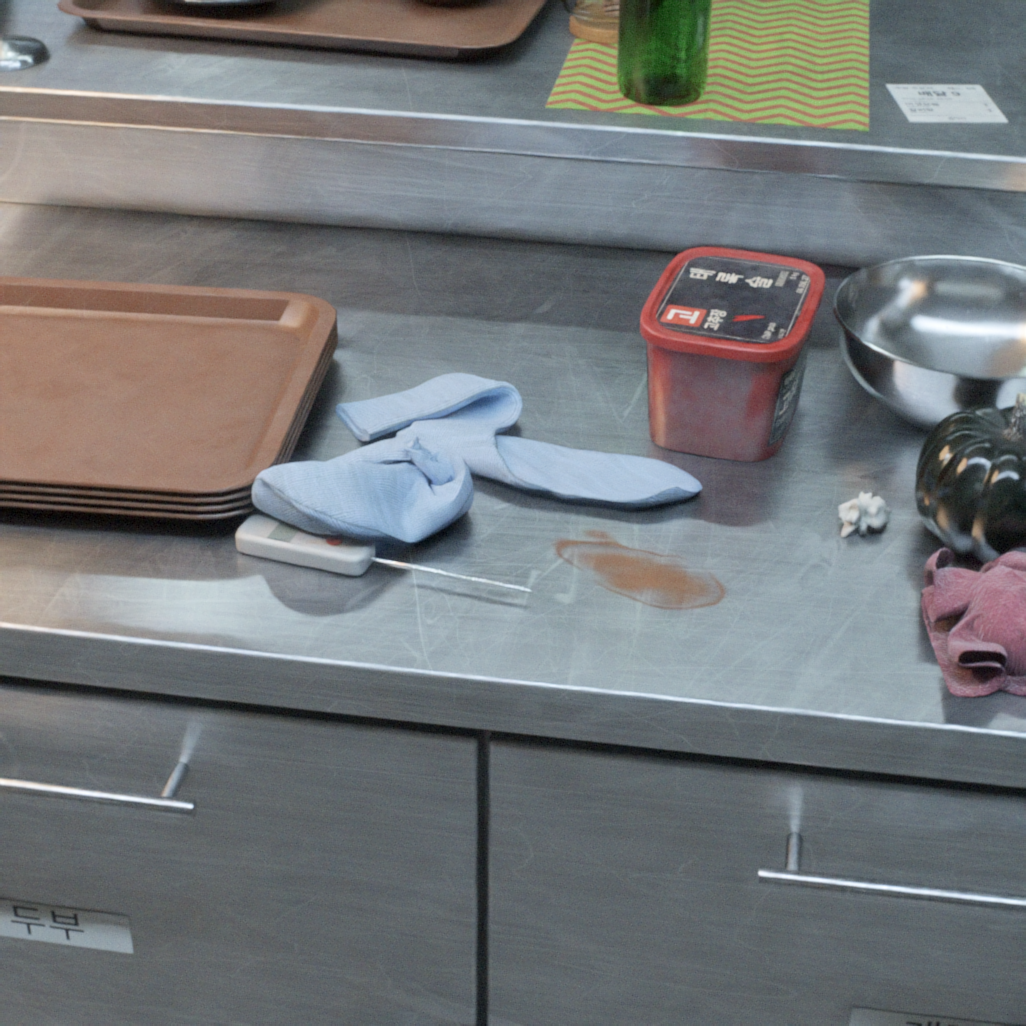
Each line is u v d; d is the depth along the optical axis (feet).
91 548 4.012
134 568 3.950
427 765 3.810
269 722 3.815
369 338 4.876
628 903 3.923
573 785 3.780
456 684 3.667
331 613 3.825
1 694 3.888
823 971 3.942
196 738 3.868
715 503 4.214
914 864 3.754
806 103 5.008
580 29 5.422
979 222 5.179
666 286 4.454
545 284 5.174
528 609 3.850
